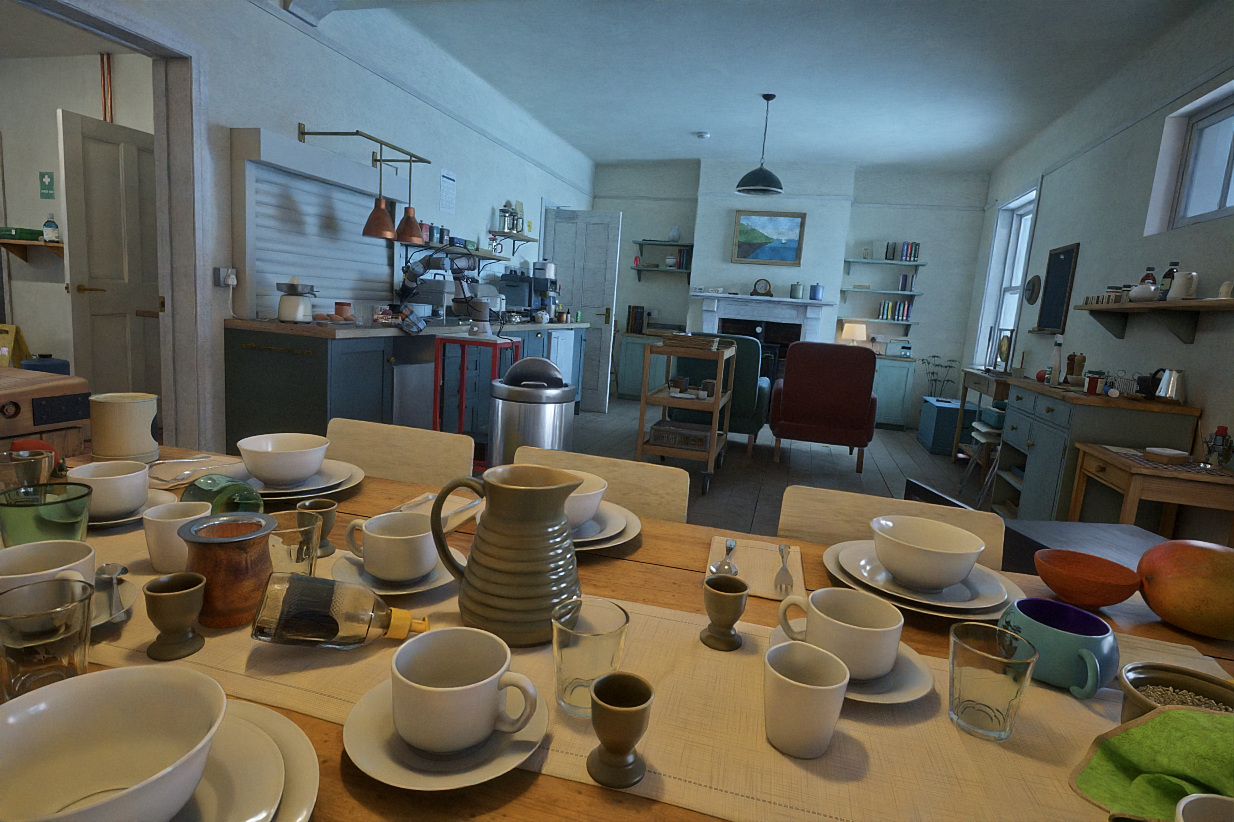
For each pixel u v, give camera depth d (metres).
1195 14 3.187
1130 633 0.812
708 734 0.557
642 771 0.499
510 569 0.657
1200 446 2.784
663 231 7.680
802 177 6.816
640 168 7.660
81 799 0.412
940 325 6.995
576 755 0.519
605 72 4.667
